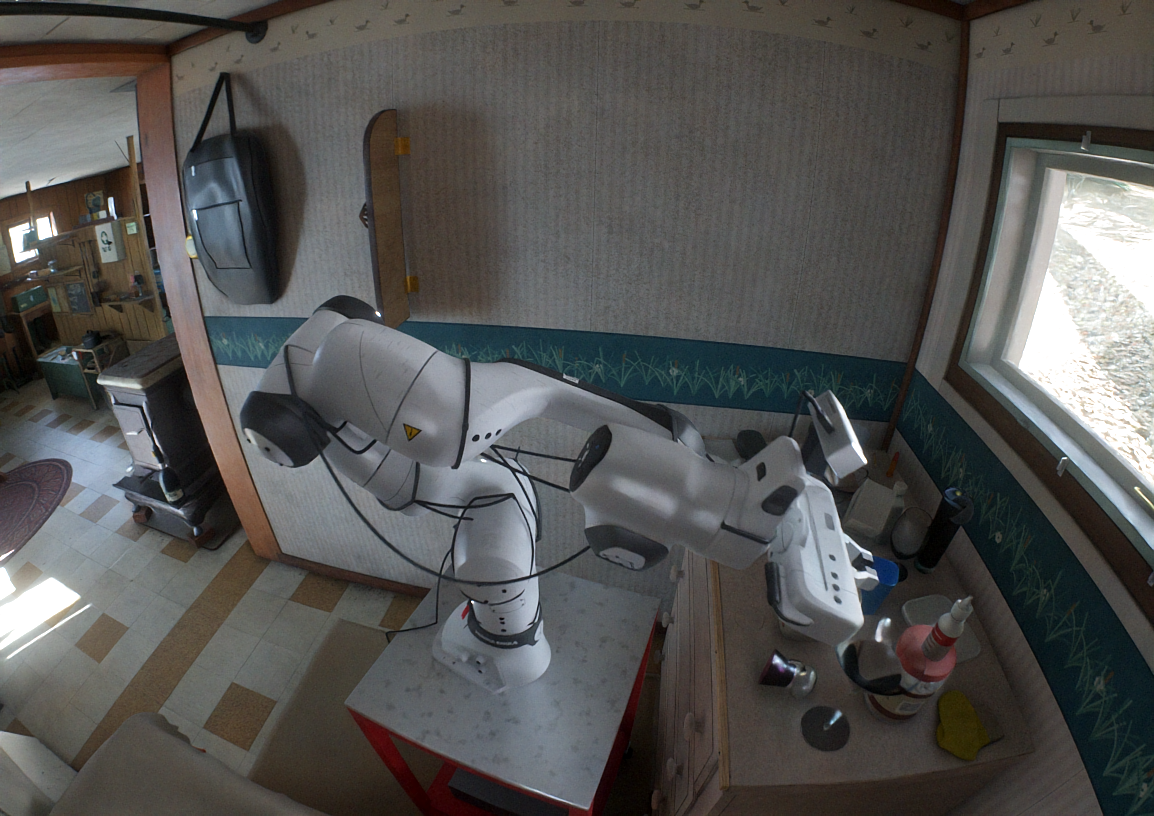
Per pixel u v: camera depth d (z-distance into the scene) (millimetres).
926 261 1073
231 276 1317
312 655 1625
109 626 1504
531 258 1240
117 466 2529
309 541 1917
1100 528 489
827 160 1014
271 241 1256
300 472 1728
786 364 1266
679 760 881
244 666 1519
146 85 1084
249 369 1544
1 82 590
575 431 1456
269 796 677
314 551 1943
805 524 428
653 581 1699
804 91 950
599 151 1093
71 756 948
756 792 529
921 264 1079
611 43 968
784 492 389
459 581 469
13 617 1343
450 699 771
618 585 1732
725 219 1123
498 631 749
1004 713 534
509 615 728
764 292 1189
